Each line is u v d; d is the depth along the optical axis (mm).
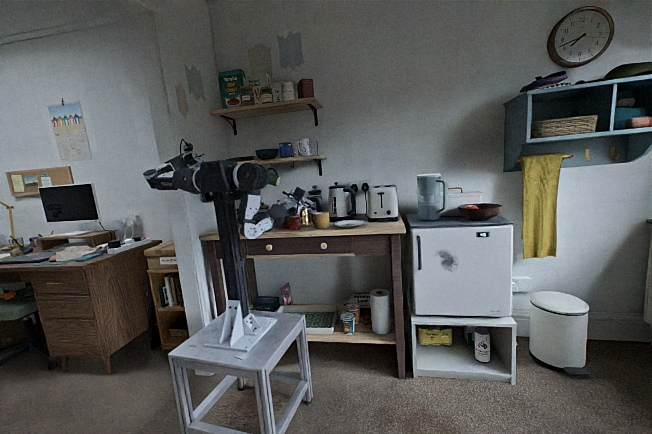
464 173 1813
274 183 1875
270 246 1579
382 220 1607
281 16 1858
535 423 1288
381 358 1788
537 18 1609
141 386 1728
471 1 1652
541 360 1628
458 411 1374
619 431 1231
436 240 1458
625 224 1700
